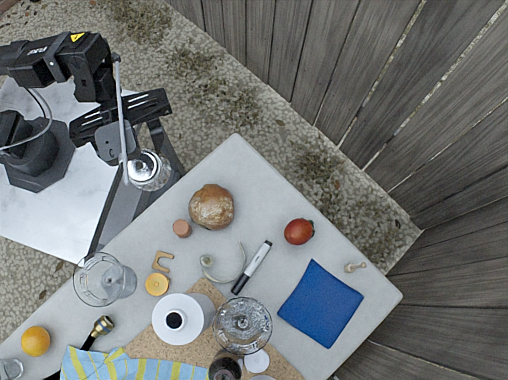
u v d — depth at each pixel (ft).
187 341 1.755
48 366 2.356
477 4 2.070
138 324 2.459
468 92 2.696
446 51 2.584
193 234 2.635
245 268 2.573
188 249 2.606
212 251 2.604
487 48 2.258
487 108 2.642
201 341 2.420
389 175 4.668
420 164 3.952
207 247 2.611
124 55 5.875
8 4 6.166
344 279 2.554
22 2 6.284
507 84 2.326
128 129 1.410
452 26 2.367
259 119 5.550
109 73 1.490
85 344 2.343
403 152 4.058
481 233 3.055
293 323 2.448
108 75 1.485
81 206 2.808
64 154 2.896
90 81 1.388
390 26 2.860
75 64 1.334
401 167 4.310
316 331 2.427
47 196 2.828
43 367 2.353
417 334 2.559
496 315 1.859
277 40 4.382
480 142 2.969
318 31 3.647
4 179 2.866
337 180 5.286
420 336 2.490
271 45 4.623
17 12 6.225
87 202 2.817
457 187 3.685
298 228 2.420
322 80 4.287
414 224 5.128
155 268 2.542
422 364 2.129
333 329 2.427
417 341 2.464
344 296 2.496
